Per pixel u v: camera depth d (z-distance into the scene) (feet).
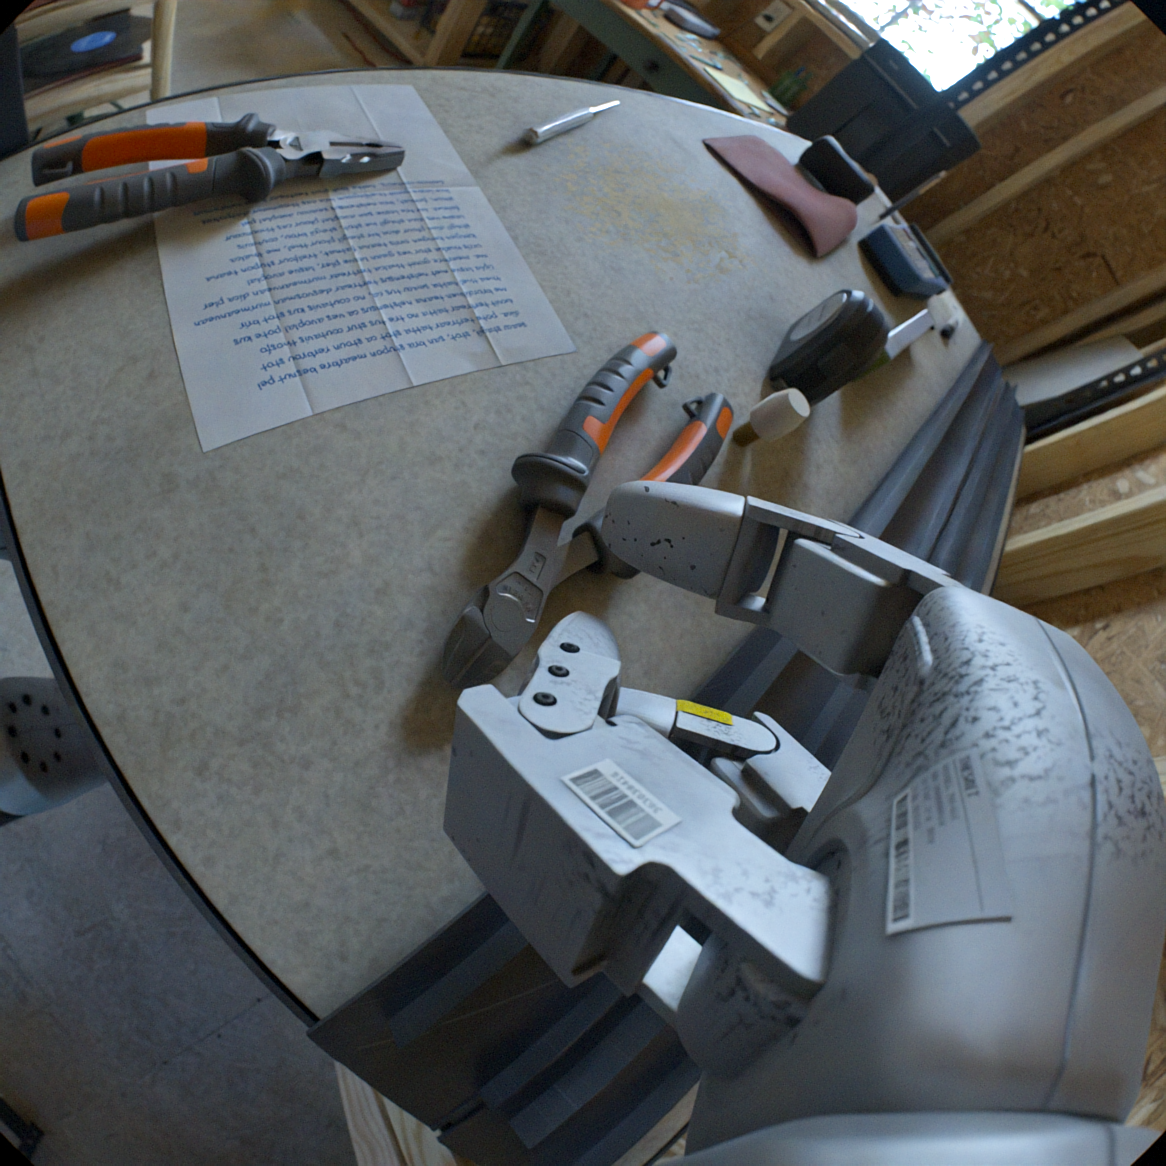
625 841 0.177
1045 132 2.477
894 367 1.454
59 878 1.854
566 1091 0.452
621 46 3.077
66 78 1.145
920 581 0.286
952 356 1.934
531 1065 0.449
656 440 0.823
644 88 4.698
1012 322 3.831
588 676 0.282
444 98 0.814
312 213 0.618
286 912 0.430
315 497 0.552
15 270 0.371
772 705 0.779
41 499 0.385
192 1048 1.915
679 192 1.095
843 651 0.305
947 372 1.800
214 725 0.446
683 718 0.439
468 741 0.229
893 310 1.644
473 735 0.225
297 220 0.604
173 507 0.468
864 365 0.908
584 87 1.081
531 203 0.836
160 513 0.459
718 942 0.176
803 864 0.218
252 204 0.572
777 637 0.810
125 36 1.318
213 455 0.501
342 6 4.487
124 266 0.464
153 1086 1.645
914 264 1.594
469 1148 0.395
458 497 0.638
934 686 0.181
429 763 0.547
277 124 0.614
